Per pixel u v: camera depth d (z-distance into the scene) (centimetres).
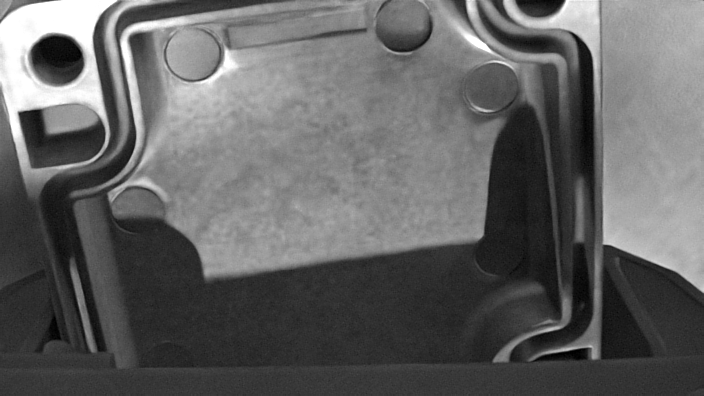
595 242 17.0
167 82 16.7
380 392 12.6
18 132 15.9
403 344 18.7
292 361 18.8
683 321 17.9
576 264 17.6
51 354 13.8
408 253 18.0
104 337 17.4
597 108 16.0
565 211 16.7
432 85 16.8
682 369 12.4
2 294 18.7
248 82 16.7
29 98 15.7
